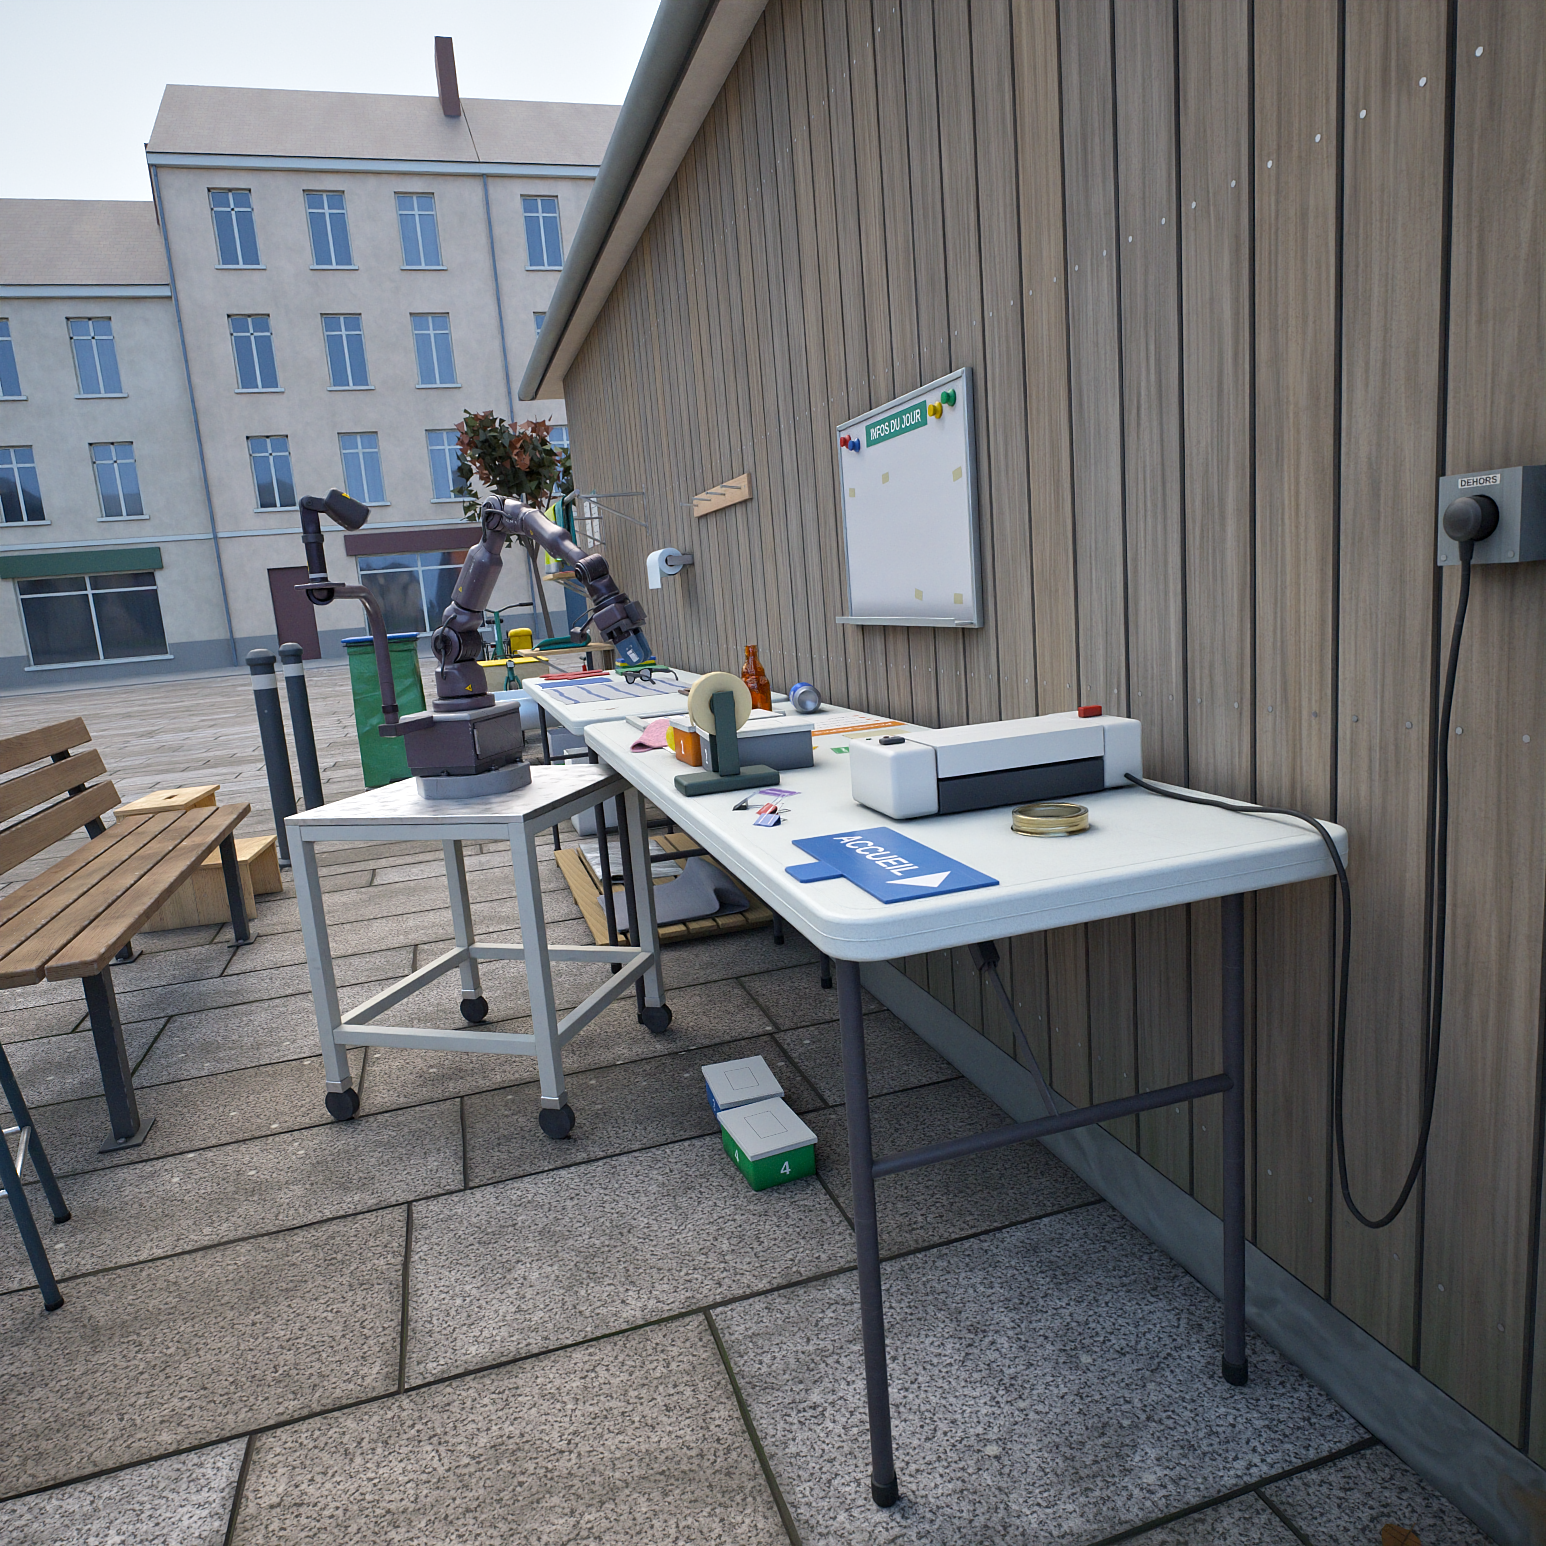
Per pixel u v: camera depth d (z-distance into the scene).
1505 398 0.953
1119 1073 1.683
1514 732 0.985
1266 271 1.195
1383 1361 1.236
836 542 2.559
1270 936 1.323
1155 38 1.315
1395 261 1.040
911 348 2.053
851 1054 1.127
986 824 1.283
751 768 1.682
